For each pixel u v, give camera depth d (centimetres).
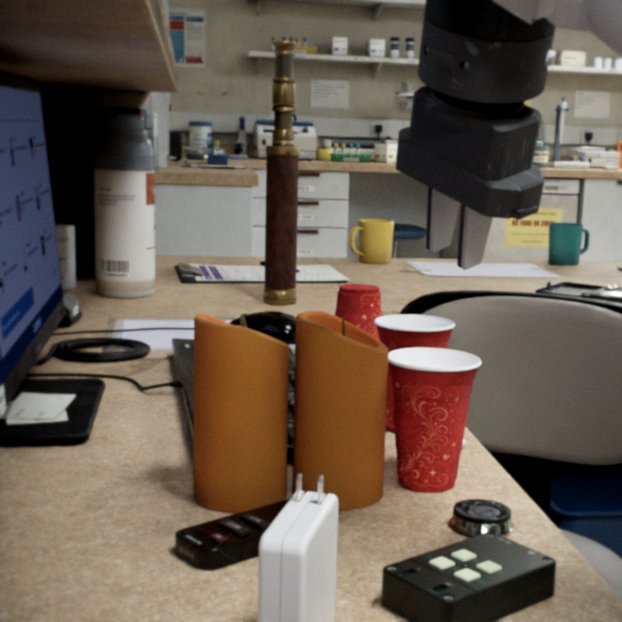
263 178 501.8
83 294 175.6
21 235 97.7
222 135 552.1
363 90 560.3
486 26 64.6
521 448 145.9
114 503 80.9
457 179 71.8
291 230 169.9
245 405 78.1
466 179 71.2
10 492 82.5
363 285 123.7
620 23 58.2
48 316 110.0
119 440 96.8
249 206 361.6
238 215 361.5
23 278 96.8
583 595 67.7
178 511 79.7
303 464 81.6
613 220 536.9
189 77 543.5
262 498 80.1
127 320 154.1
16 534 74.3
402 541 75.5
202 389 79.0
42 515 78.0
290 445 91.2
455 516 77.8
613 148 590.9
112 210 169.8
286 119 167.1
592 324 141.7
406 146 74.5
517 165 71.1
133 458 91.8
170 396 112.8
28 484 84.4
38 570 68.5
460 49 65.9
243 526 72.7
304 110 557.0
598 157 550.9
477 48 65.4
